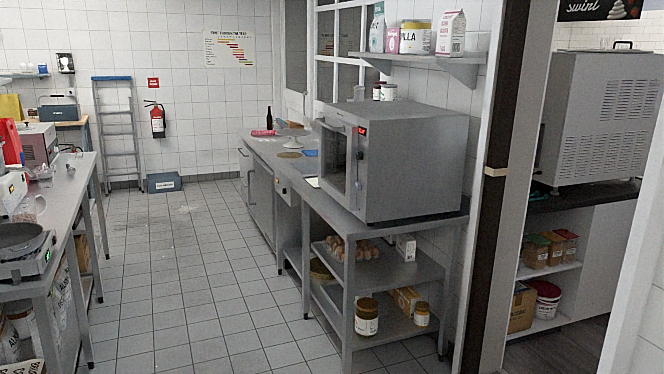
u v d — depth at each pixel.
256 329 2.870
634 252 1.443
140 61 5.137
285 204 3.435
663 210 1.406
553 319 2.825
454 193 2.279
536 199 2.476
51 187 2.656
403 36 2.365
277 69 5.659
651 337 1.522
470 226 2.196
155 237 4.158
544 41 1.995
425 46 2.351
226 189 5.508
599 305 2.885
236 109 5.694
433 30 2.483
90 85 5.022
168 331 2.835
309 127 4.537
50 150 3.033
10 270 1.627
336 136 2.522
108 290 3.279
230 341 2.752
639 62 2.517
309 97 4.773
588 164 2.604
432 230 2.690
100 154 5.264
